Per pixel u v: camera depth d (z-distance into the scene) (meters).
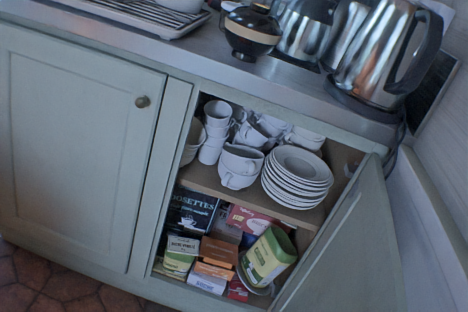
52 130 0.803
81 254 1.009
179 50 0.635
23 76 0.740
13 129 0.821
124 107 0.743
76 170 0.853
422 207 0.501
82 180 0.867
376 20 0.605
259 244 1.103
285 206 0.938
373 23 0.610
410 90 0.579
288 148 0.991
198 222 1.120
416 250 0.501
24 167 0.879
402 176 0.595
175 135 0.762
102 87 0.726
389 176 0.676
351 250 0.606
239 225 1.226
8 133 0.822
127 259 0.987
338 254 0.666
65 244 0.999
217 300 1.049
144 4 0.782
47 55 0.698
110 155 0.813
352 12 0.770
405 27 0.577
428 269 0.449
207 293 1.056
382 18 0.595
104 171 0.840
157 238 0.948
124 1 0.697
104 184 0.861
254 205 0.904
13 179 0.904
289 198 0.884
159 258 1.094
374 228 0.534
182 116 0.736
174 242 1.026
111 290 1.108
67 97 0.751
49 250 1.083
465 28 0.585
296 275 0.907
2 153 0.859
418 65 0.545
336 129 0.712
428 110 0.622
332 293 0.601
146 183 0.841
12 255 1.074
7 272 1.014
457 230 0.446
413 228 0.523
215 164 0.998
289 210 0.929
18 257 1.075
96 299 1.061
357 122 0.654
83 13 0.645
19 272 1.033
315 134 1.035
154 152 0.792
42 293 1.009
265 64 0.722
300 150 1.003
